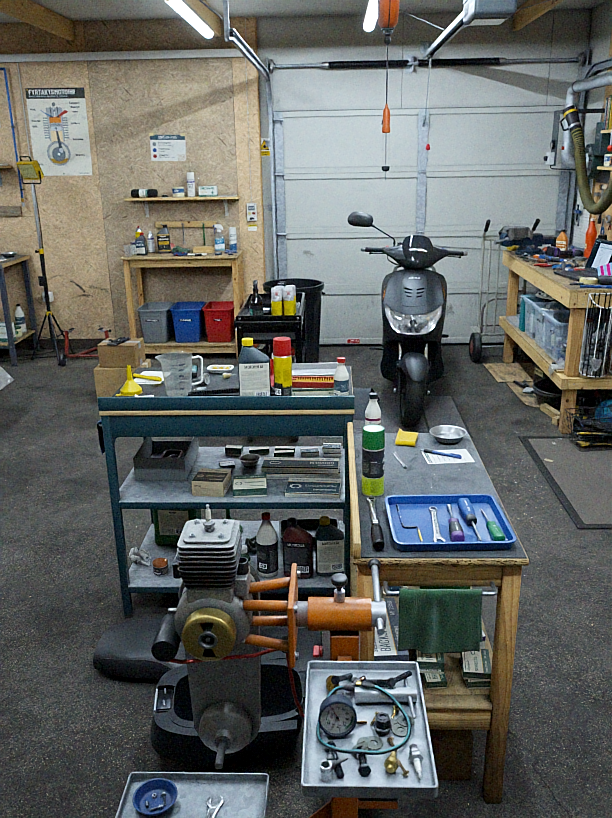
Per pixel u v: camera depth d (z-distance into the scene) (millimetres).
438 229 6476
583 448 4403
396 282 4839
